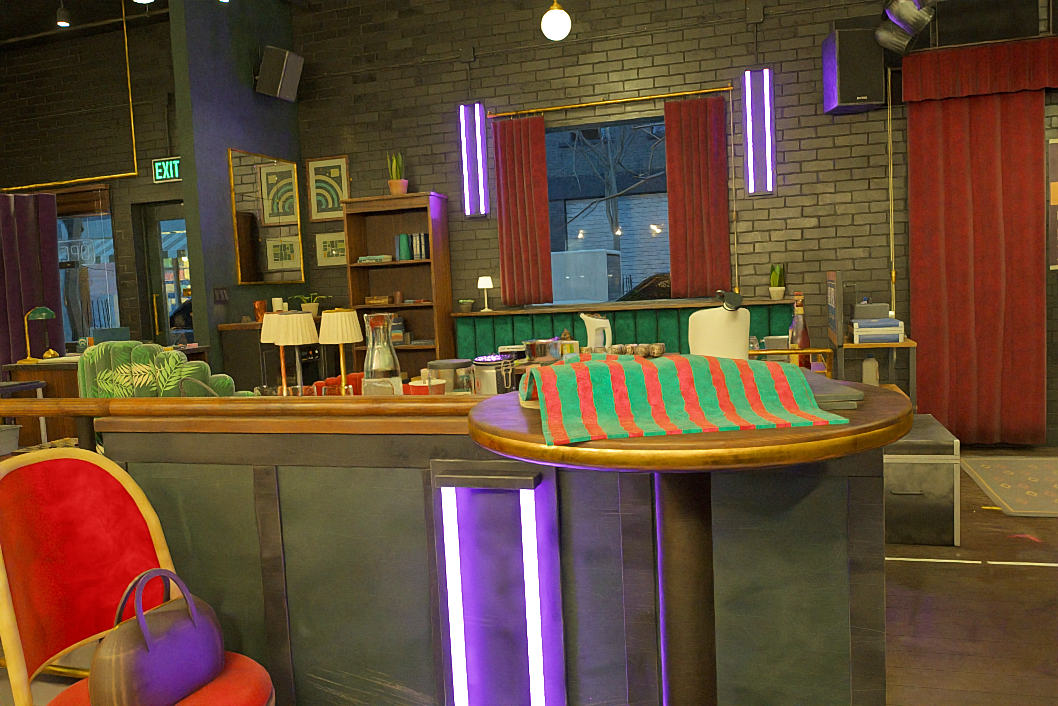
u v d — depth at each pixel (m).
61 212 7.327
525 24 5.997
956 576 3.165
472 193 6.222
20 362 4.527
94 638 1.683
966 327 5.150
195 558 1.851
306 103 6.579
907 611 2.871
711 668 1.125
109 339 5.037
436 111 6.260
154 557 1.767
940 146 5.117
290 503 1.763
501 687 1.633
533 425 0.975
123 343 2.368
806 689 1.477
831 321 4.928
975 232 5.116
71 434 4.442
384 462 1.678
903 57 4.887
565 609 1.599
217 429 1.777
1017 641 2.593
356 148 6.485
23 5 6.335
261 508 1.777
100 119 7.188
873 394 1.075
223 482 1.809
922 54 5.036
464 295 6.329
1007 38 5.059
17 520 1.534
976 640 2.618
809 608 1.462
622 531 1.544
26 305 5.941
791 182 5.558
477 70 6.136
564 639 1.588
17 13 6.499
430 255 6.029
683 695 1.120
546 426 0.939
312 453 1.726
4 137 7.528
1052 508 3.937
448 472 1.597
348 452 1.701
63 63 7.253
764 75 5.501
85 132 7.249
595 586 1.577
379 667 1.735
